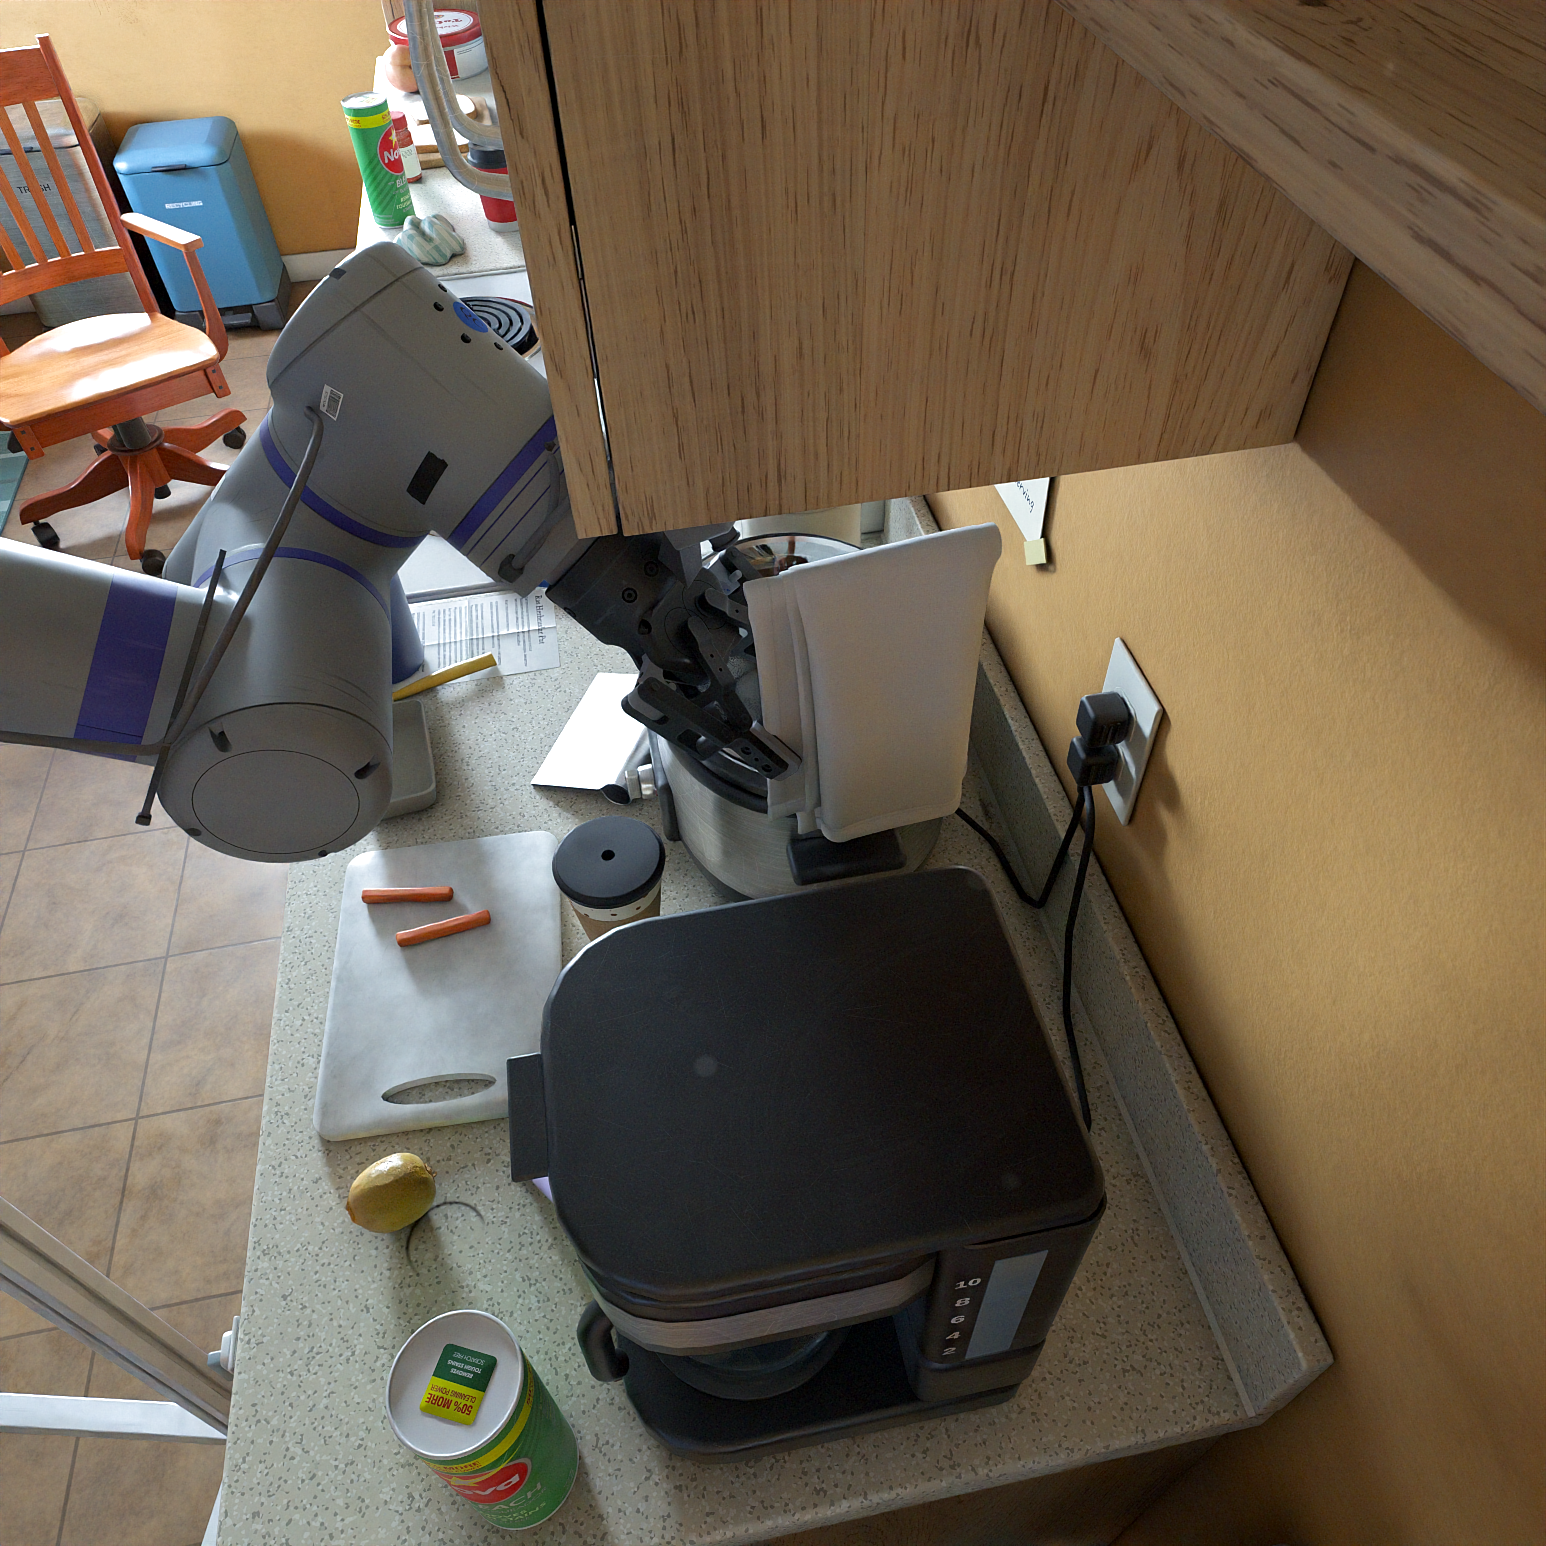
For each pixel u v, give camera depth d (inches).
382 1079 33.97
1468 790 18.27
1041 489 33.53
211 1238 67.45
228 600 21.52
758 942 22.67
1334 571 20.77
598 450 18.77
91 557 111.10
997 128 16.23
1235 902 26.38
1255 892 25.41
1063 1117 20.10
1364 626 20.18
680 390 18.22
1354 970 22.15
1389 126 7.01
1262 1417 28.09
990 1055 20.92
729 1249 18.78
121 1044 76.07
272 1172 32.56
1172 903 29.70
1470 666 17.79
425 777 42.03
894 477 20.18
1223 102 8.63
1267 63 8.04
